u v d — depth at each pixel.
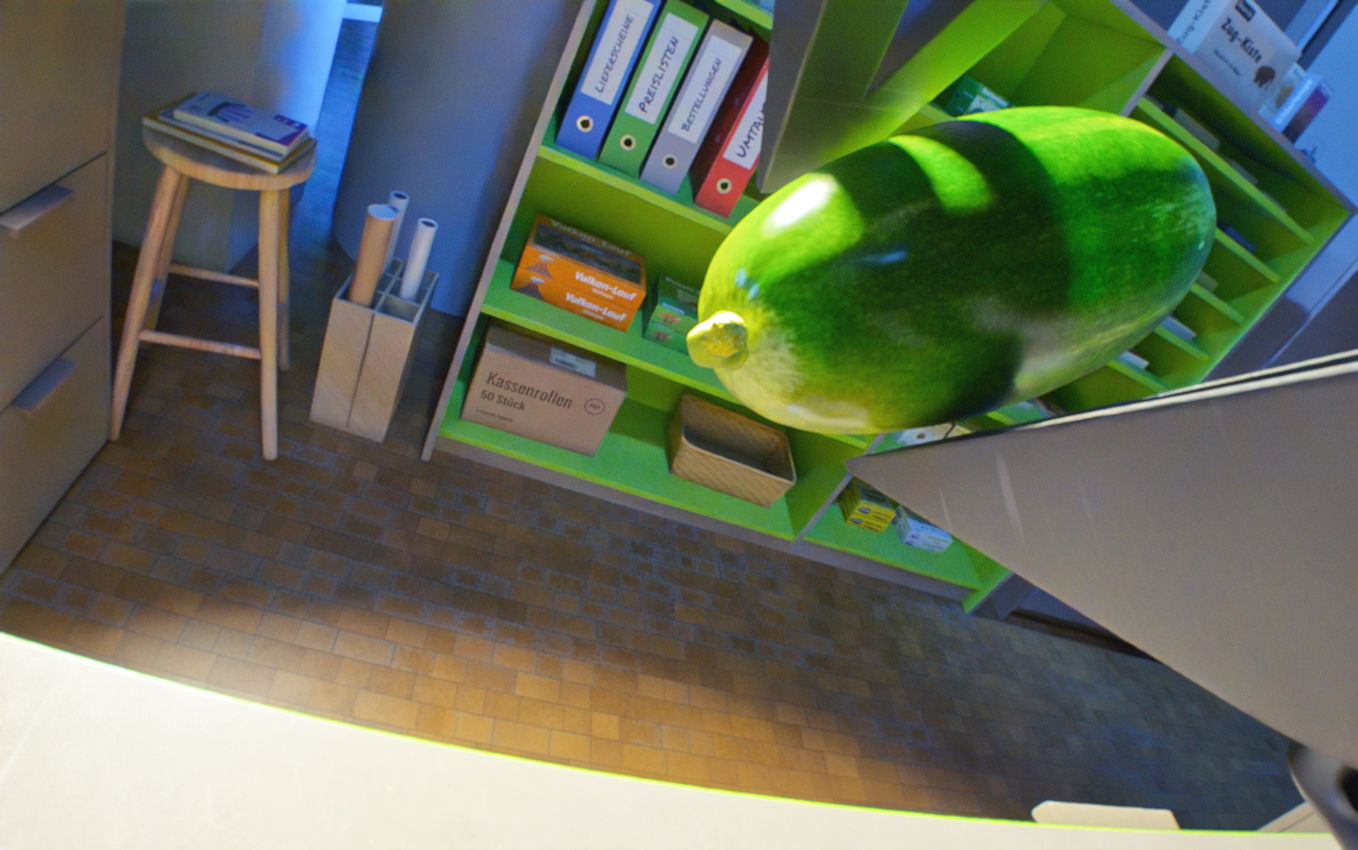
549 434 1.742
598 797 0.259
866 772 1.552
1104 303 0.073
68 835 0.172
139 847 0.180
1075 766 1.870
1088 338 0.075
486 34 1.716
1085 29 1.428
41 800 0.175
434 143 1.883
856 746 1.599
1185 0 1.748
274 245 1.230
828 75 0.073
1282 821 1.001
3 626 0.974
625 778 0.270
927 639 2.016
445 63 1.773
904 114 0.084
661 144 1.315
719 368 0.070
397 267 1.644
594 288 1.550
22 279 0.859
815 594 1.949
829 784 1.485
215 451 1.416
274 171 1.135
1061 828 0.346
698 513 1.854
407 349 1.506
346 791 0.220
